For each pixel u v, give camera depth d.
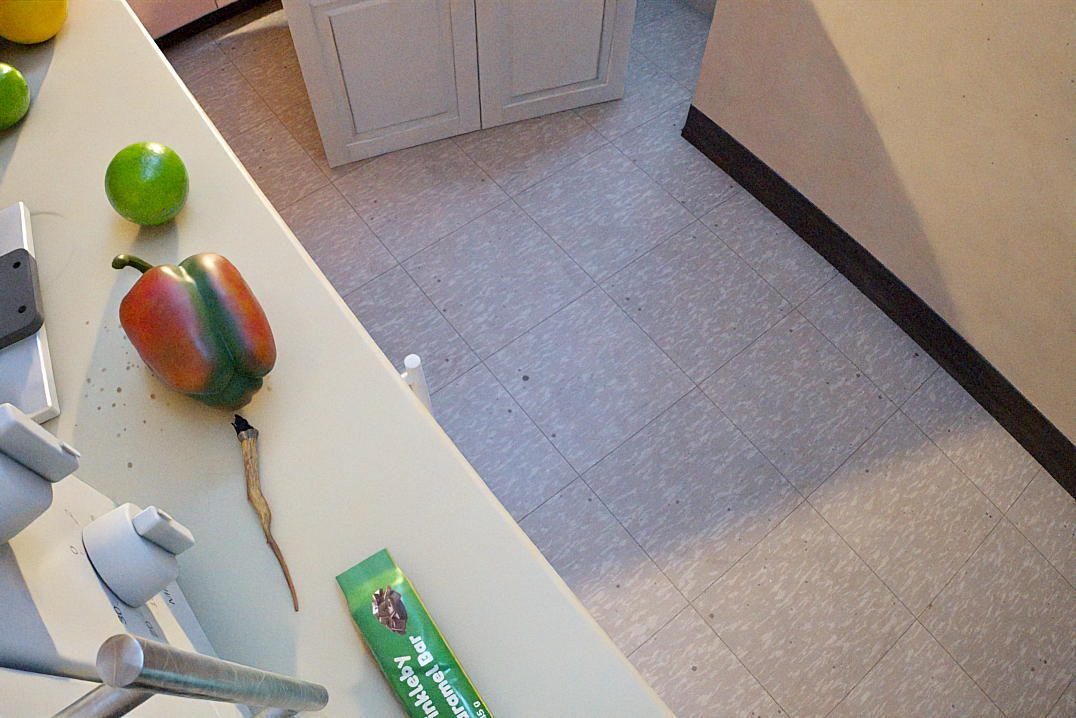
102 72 0.563
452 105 1.678
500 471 1.344
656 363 1.460
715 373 1.450
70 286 0.454
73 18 0.605
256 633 0.351
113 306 0.446
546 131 1.774
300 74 1.881
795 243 1.616
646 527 1.295
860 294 1.551
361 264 1.570
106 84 0.555
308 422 0.409
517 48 1.586
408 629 0.335
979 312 1.316
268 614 0.356
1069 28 0.888
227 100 1.833
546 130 1.776
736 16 1.416
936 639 1.187
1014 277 1.204
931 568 1.252
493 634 0.354
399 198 1.662
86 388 0.417
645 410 1.409
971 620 1.201
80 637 0.206
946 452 1.367
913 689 1.145
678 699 1.147
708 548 1.276
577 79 1.730
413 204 1.654
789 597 1.231
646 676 1.166
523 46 1.587
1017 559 1.256
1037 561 1.252
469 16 1.469
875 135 1.303
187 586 0.361
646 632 1.203
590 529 1.292
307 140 1.755
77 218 0.483
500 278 1.555
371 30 1.416
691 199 1.673
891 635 1.193
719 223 1.640
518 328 1.495
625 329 1.497
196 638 0.316
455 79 1.609
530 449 1.367
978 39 1.017
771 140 1.546
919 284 1.414
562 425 1.391
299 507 0.384
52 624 0.194
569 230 1.621
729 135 1.646
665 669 1.172
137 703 0.151
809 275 1.573
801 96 1.402
